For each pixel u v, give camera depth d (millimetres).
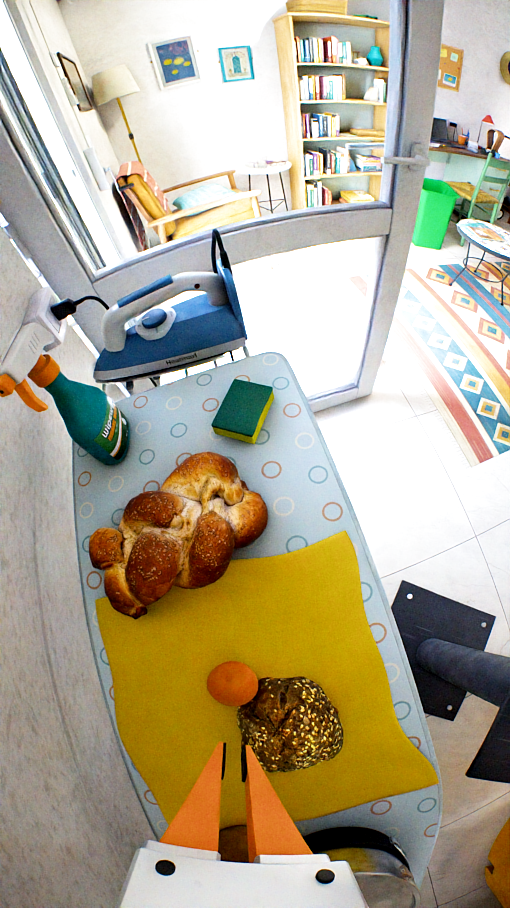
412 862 169
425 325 1566
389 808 215
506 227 2100
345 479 1277
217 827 78
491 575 1043
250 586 343
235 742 273
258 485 390
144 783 253
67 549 415
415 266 1810
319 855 62
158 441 432
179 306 452
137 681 309
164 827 224
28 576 314
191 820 80
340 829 204
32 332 250
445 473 1233
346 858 155
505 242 1287
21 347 235
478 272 1759
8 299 376
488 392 1358
